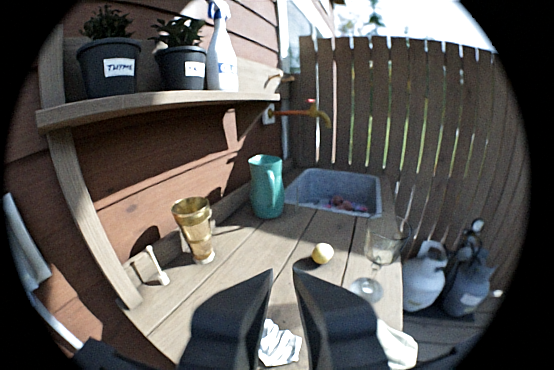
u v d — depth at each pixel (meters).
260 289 0.088
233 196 0.681
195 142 0.558
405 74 0.785
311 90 1.062
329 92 1.018
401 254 1.132
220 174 0.683
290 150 1.132
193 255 0.454
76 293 0.268
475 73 0.576
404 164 0.955
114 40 0.177
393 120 0.907
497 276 0.759
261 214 0.642
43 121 0.119
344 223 0.591
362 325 0.053
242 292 0.082
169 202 0.504
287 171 1.092
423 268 0.853
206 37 0.506
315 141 1.168
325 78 0.997
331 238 0.528
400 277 0.363
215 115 0.620
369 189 0.967
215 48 0.393
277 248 0.507
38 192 0.212
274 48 0.870
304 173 1.037
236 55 0.644
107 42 0.171
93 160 0.311
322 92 1.037
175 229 0.485
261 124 0.881
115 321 0.346
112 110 0.191
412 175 0.951
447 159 0.817
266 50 0.825
